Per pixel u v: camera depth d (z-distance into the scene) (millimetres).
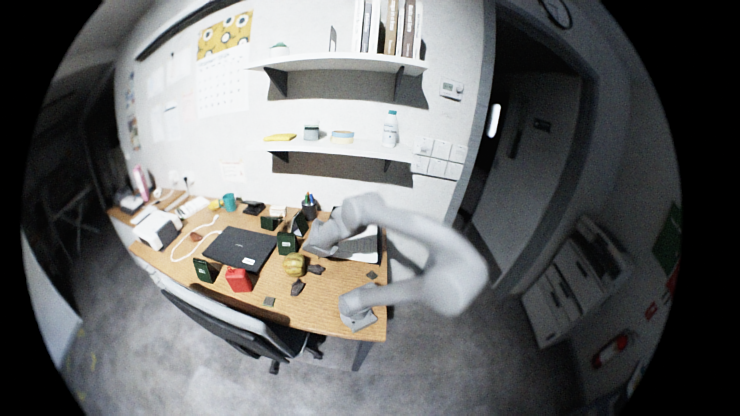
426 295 228
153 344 706
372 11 366
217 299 545
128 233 814
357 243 837
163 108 760
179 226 785
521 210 1231
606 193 590
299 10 487
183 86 688
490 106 2742
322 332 522
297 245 810
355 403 771
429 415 670
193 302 383
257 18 497
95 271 837
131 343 588
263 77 694
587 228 653
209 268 620
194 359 777
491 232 1663
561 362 641
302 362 970
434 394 789
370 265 764
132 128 819
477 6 346
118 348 463
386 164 774
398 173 907
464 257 210
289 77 695
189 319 1014
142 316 836
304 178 987
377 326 544
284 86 695
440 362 979
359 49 454
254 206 1019
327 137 807
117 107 670
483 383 780
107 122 1637
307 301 603
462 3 362
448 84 613
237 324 373
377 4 346
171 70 604
